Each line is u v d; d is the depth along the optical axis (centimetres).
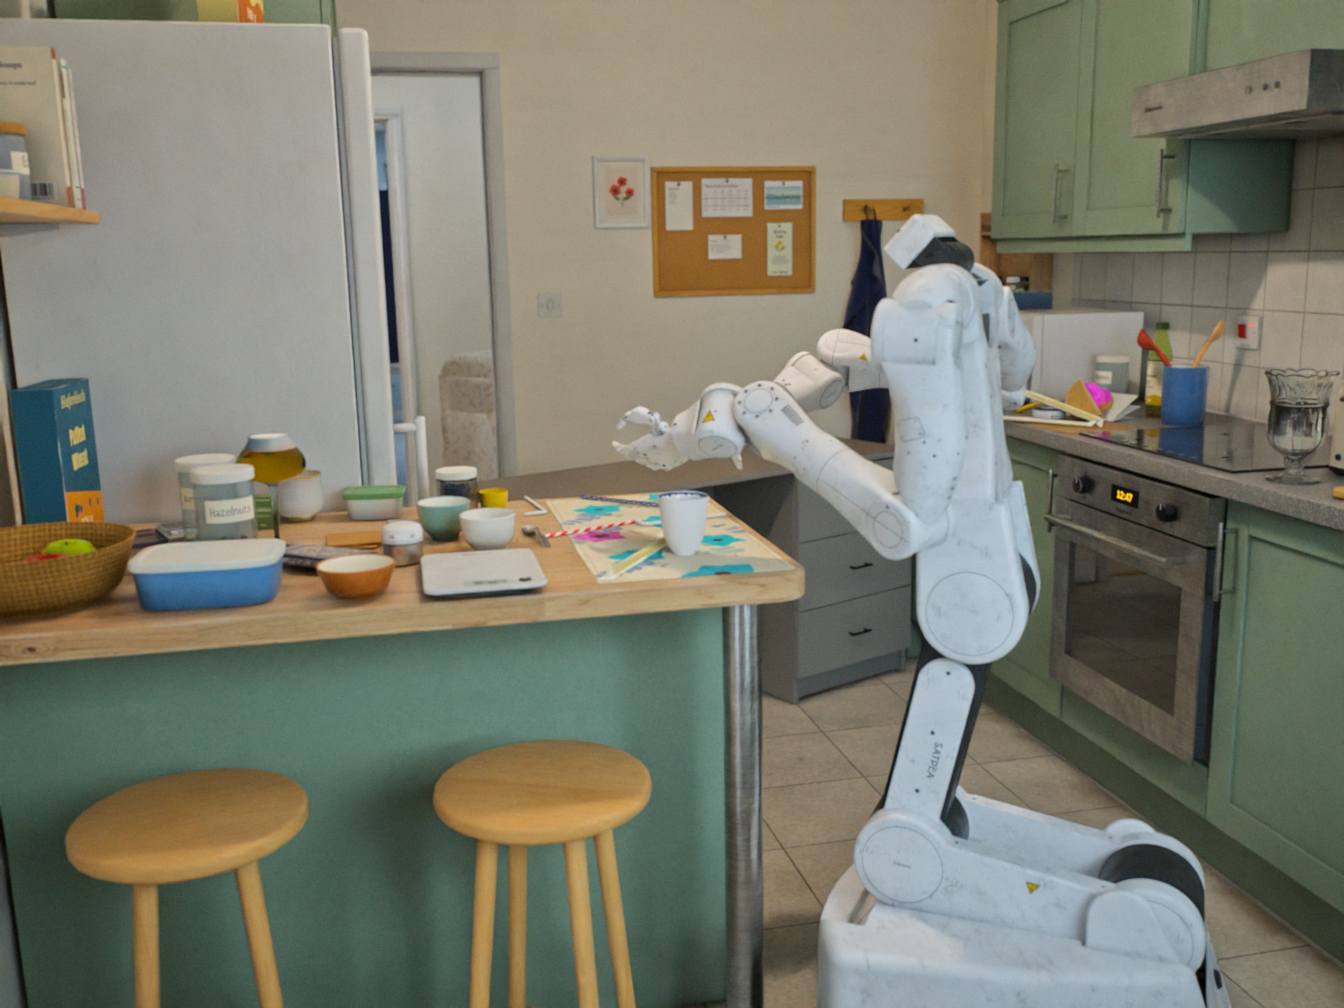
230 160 218.7
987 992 174.4
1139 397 380.2
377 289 228.4
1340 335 298.3
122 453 224.0
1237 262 332.7
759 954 197.3
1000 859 185.5
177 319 221.8
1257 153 307.3
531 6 425.4
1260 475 251.7
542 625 210.5
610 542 203.5
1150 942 176.0
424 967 217.7
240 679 201.0
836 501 175.8
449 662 208.2
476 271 593.8
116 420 222.7
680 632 216.3
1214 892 267.8
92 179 214.4
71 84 198.0
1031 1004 173.1
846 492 173.6
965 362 175.3
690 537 191.5
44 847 199.2
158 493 226.7
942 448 160.7
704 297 458.2
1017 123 381.9
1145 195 320.1
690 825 223.9
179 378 223.7
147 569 166.4
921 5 455.3
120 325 219.9
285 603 171.2
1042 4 361.9
